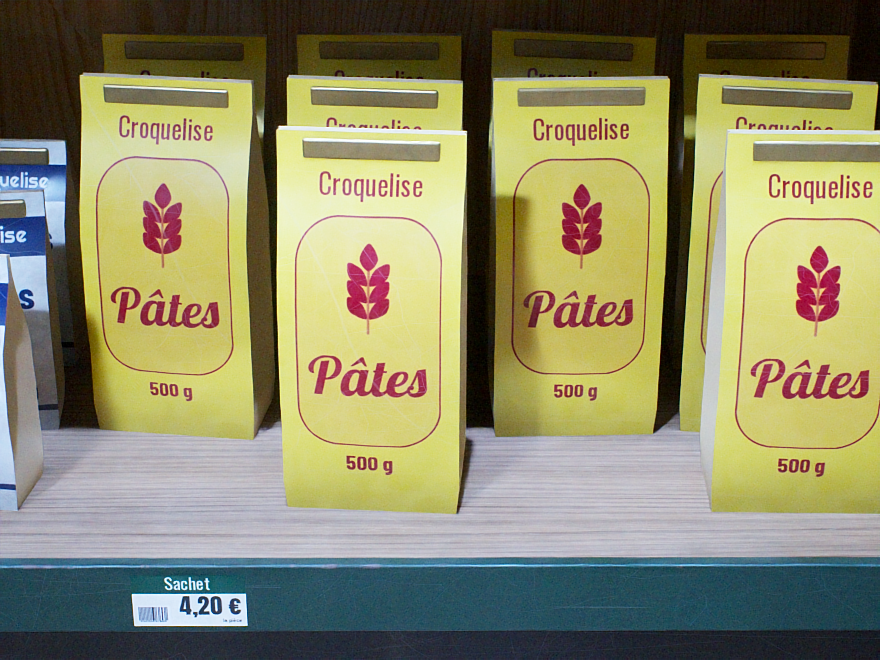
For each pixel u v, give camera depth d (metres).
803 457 1.048
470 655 1.097
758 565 1.013
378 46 1.159
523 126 1.084
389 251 1.006
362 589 1.017
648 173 1.088
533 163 1.086
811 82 1.075
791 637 1.093
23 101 1.312
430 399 1.031
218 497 1.083
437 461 1.050
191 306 1.104
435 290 1.007
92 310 1.117
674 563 1.013
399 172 1.003
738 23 1.291
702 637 1.092
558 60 1.167
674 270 1.256
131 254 1.098
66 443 1.140
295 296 1.015
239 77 1.162
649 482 1.099
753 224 1.005
